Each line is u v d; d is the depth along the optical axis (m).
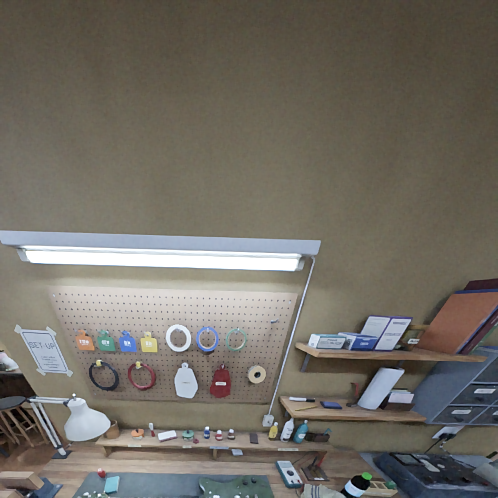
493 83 0.410
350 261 0.601
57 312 0.685
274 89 0.417
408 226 0.550
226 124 0.446
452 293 0.651
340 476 0.956
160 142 0.463
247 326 0.707
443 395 0.782
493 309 0.537
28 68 0.406
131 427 1.070
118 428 0.993
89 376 0.810
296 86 0.415
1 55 0.397
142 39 0.385
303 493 0.849
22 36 0.384
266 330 0.715
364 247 0.580
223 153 0.472
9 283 0.648
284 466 0.960
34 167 0.490
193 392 0.857
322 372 0.843
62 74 0.409
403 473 0.927
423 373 0.840
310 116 0.438
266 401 0.921
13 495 0.645
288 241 0.470
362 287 0.644
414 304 0.673
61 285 0.650
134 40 0.385
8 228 0.562
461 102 0.425
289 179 0.497
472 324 0.573
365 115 0.436
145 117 0.441
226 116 0.439
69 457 1.025
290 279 0.632
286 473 0.921
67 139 0.462
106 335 0.705
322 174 0.491
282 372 0.845
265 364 0.801
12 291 0.663
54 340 0.766
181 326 0.674
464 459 1.144
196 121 0.444
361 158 0.475
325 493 0.806
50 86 0.418
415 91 0.417
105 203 0.528
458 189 0.505
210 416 1.012
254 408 0.974
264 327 0.708
